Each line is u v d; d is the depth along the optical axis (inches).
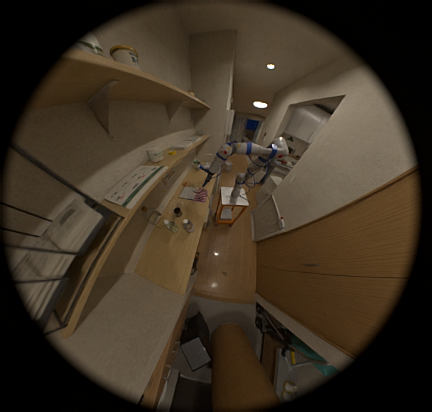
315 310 8.63
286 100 26.91
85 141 5.01
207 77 17.40
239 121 179.97
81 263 3.86
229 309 30.27
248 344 14.22
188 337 14.86
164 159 17.24
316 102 13.70
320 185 17.06
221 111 28.14
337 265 8.98
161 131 18.26
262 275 35.92
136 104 9.03
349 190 9.12
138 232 18.65
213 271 43.50
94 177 7.49
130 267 15.53
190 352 11.23
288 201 31.69
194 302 32.35
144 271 17.11
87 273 3.33
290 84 20.55
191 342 13.52
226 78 16.97
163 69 8.77
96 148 6.61
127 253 15.01
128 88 4.53
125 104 7.43
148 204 21.45
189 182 40.31
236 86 40.25
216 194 82.28
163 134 19.43
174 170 31.43
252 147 13.27
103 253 5.07
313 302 10.10
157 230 24.97
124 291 8.70
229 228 61.32
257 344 17.34
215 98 23.87
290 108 27.24
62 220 3.29
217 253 50.31
